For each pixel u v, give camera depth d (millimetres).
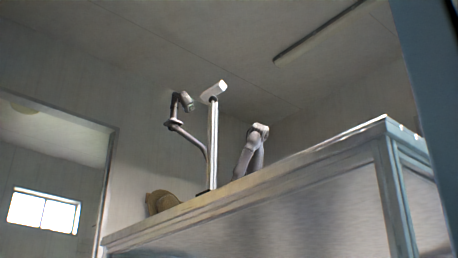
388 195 674
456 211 103
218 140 3948
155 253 1544
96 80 3287
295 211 1087
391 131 703
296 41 3205
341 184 915
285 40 3196
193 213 1083
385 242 1399
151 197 3173
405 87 3231
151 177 3289
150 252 1532
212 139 1169
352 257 1614
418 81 124
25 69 2917
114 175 3078
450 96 114
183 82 3694
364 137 728
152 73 3576
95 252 2800
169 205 3126
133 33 3128
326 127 3751
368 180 895
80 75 3205
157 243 1407
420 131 3008
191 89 3792
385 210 662
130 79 3520
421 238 1355
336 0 2826
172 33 3129
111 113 3265
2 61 2824
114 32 3117
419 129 3019
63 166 5120
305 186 840
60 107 2987
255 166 1789
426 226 1225
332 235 1309
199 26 3062
